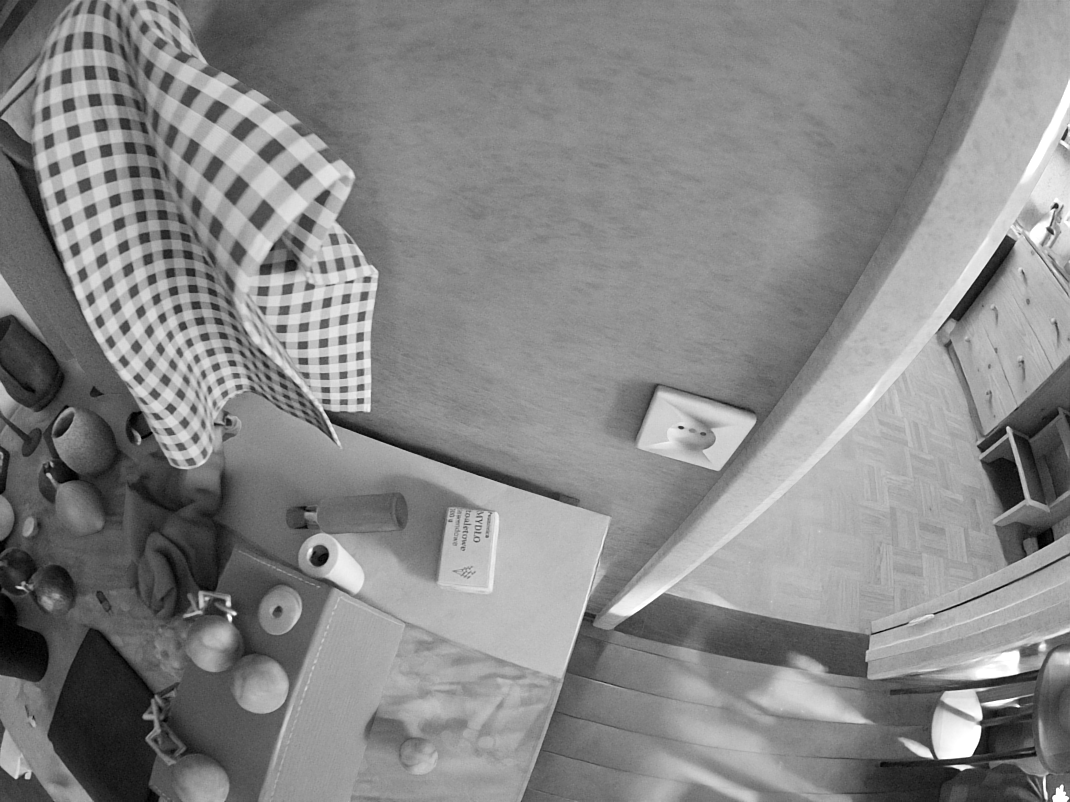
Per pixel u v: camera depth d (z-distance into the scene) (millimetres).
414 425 499
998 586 602
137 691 295
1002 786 470
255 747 178
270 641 220
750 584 1154
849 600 1101
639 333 283
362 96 199
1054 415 1097
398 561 435
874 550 1193
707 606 1118
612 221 225
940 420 1523
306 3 154
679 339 275
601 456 419
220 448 475
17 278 353
